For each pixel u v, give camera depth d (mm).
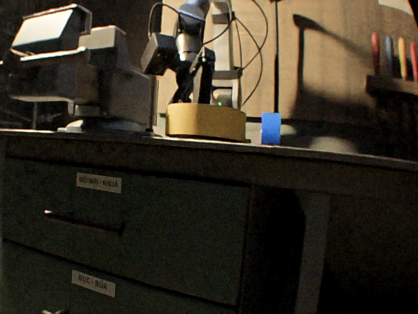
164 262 497
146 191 511
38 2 3024
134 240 523
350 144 954
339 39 962
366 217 399
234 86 975
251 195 445
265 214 541
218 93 1005
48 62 473
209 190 461
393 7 837
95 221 510
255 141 1119
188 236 478
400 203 362
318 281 401
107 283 549
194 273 473
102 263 554
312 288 405
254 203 456
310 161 403
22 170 648
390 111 841
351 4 929
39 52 532
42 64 481
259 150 414
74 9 538
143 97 739
